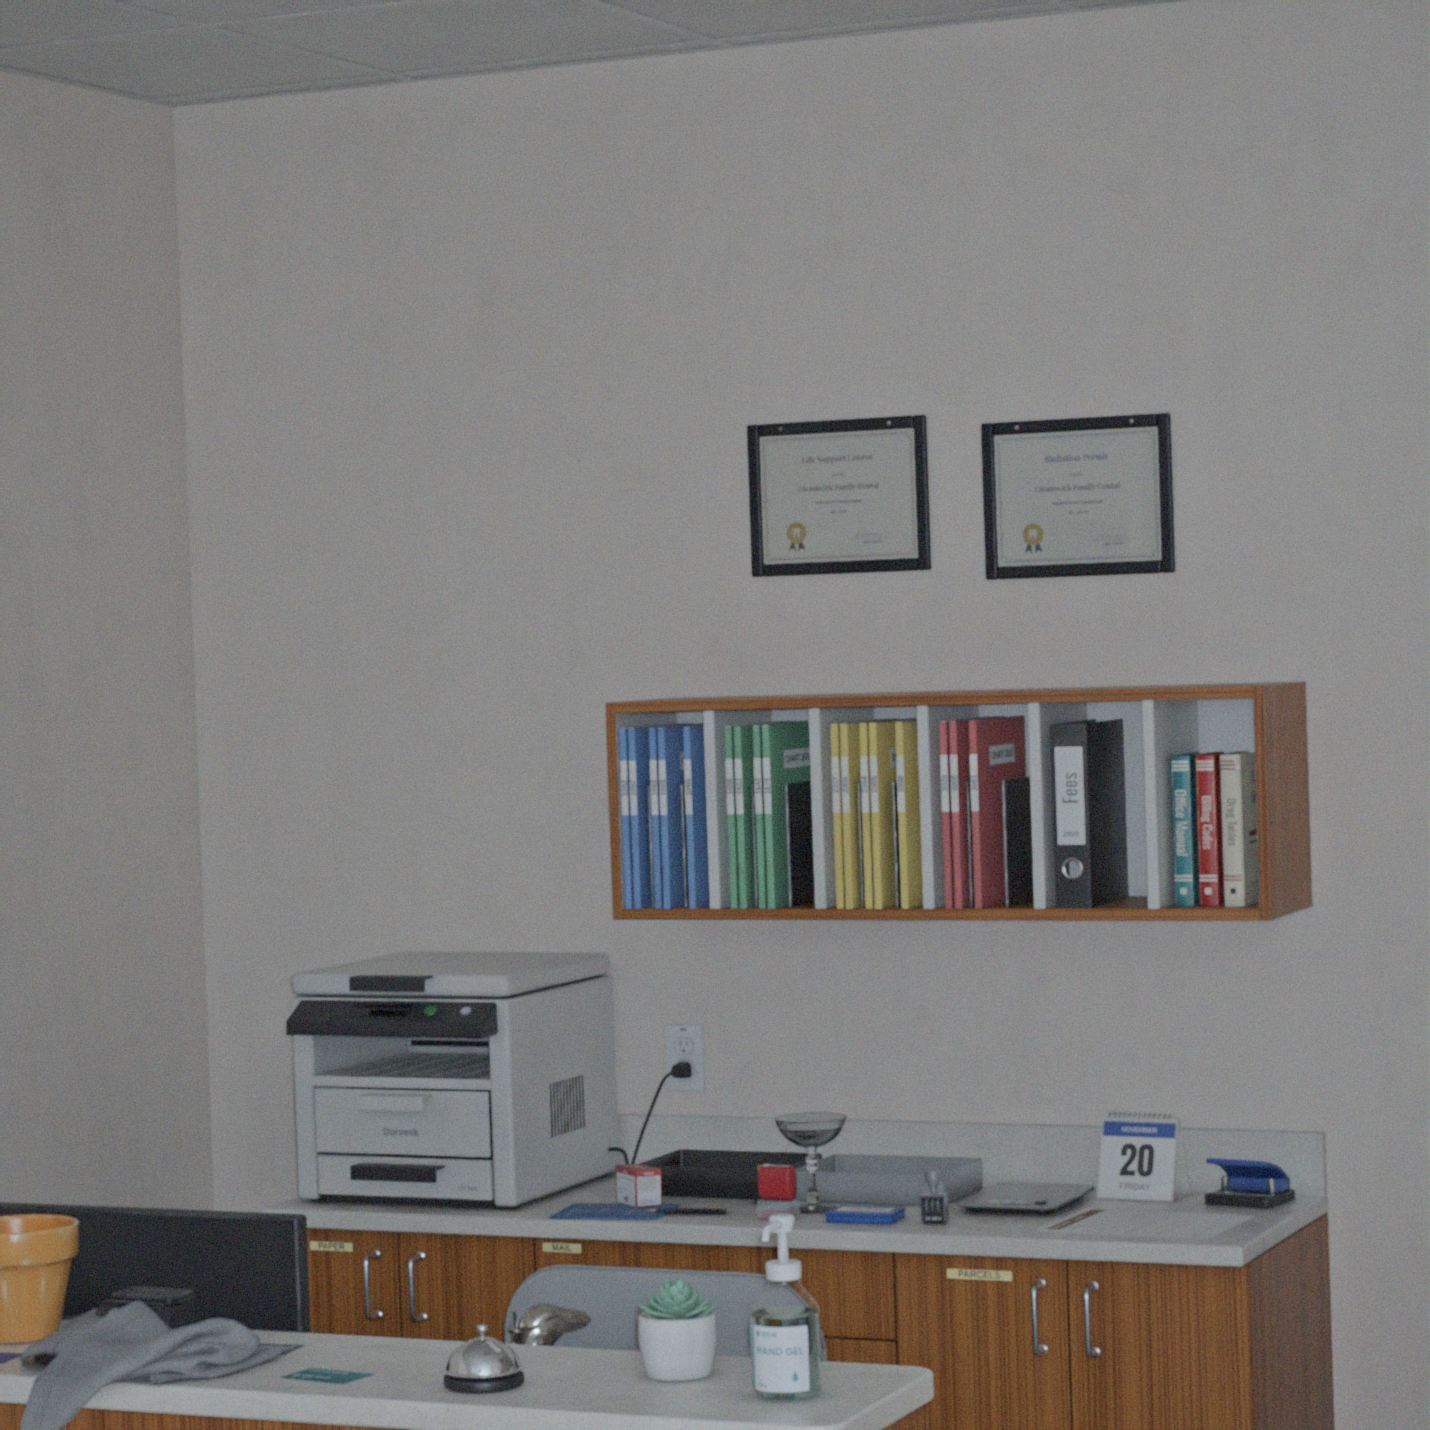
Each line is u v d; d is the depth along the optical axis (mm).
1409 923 5719
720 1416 3622
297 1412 3797
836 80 6061
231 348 6554
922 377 6018
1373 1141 5755
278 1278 4256
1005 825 5744
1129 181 5861
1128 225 5865
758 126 6121
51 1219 4226
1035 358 5937
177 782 6551
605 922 6290
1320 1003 5781
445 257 6371
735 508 6163
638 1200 5861
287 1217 4250
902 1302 5573
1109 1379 5442
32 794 6137
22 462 6131
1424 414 5681
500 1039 5891
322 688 6503
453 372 6373
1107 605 5902
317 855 6519
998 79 5946
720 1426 3600
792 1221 3700
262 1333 4139
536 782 6335
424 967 6073
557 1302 4634
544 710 6324
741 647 6168
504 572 6346
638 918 5987
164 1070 6491
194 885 6595
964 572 6000
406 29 5849
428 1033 5887
